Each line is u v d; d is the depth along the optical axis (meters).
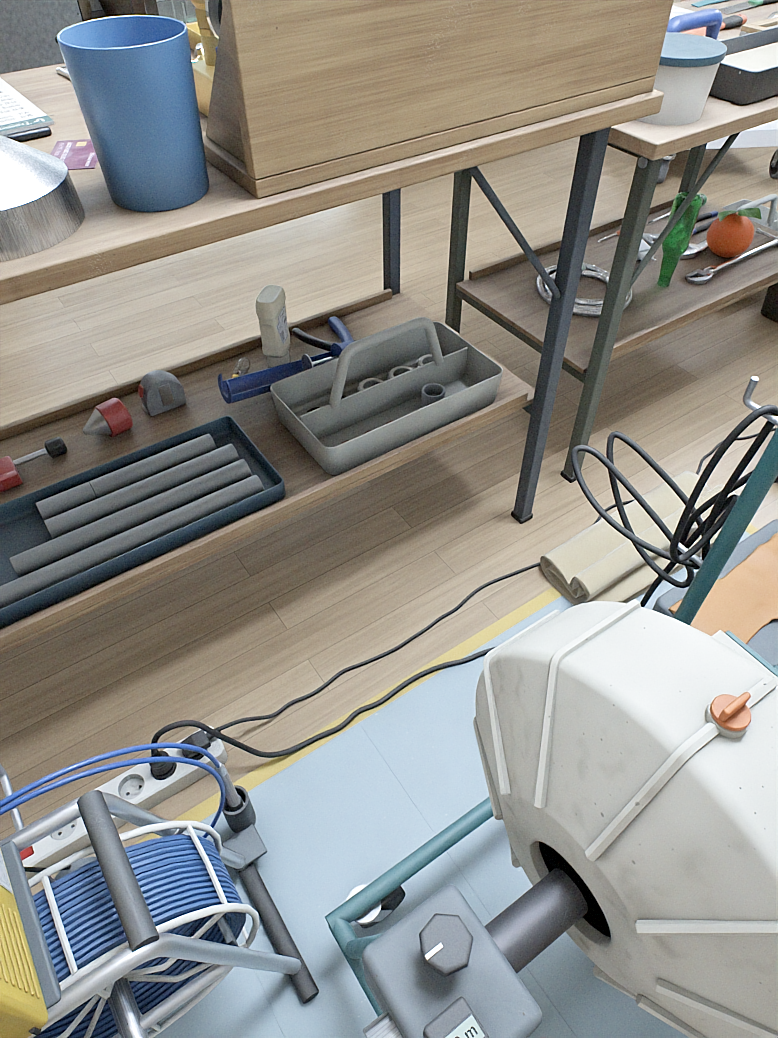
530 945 0.555
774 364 1.850
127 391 1.289
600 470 1.581
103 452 1.186
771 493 1.528
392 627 1.300
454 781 1.103
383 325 1.445
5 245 0.601
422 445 1.175
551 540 1.441
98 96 0.597
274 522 1.081
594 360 1.337
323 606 1.333
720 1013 0.501
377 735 1.156
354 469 1.124
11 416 1.727
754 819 0.453
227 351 1.359
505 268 1.642
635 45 0.839
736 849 0.456
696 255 1.672
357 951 0.775
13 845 0.652
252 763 1.126
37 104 0.885
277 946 0.935
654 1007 0.562
